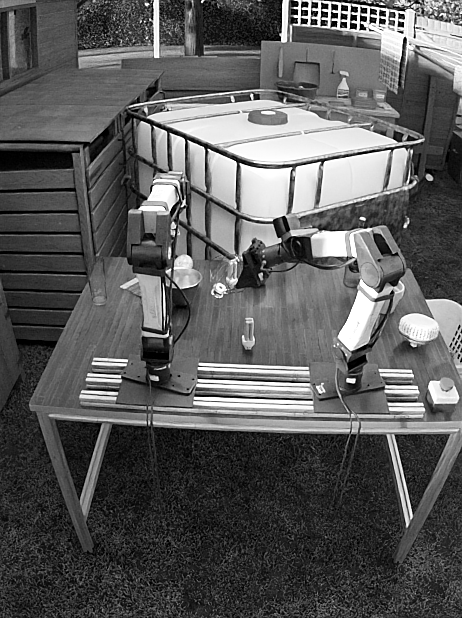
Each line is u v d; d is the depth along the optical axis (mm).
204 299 1772
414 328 1498
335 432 1347
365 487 2082
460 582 1659
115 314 1691
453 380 1435
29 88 3156
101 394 1338
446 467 1433
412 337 1505
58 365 1473
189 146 2184
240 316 1692
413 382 1431
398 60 2477
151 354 1344
